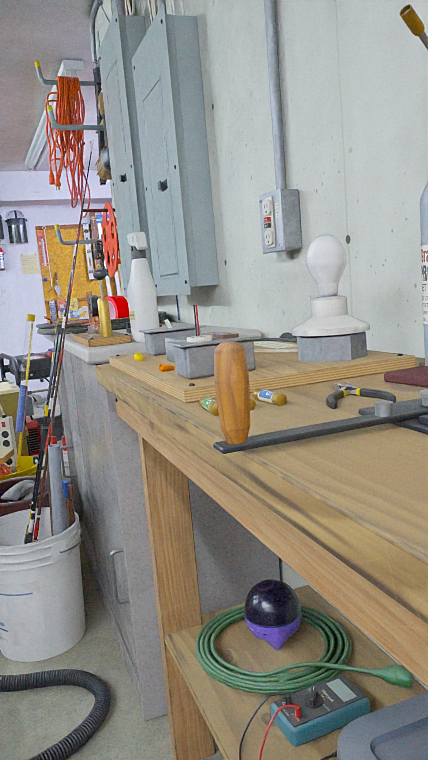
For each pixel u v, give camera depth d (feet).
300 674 3.472
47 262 20.972
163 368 2.893
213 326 5.581
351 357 2.743
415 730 2.171
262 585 3.901
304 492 1.288
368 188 3.280
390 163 3.079
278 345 3.629
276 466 1.452
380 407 1.692
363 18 3.128
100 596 6.791
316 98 3.646
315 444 1.614
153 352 3.645
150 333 3.647
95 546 6.648
